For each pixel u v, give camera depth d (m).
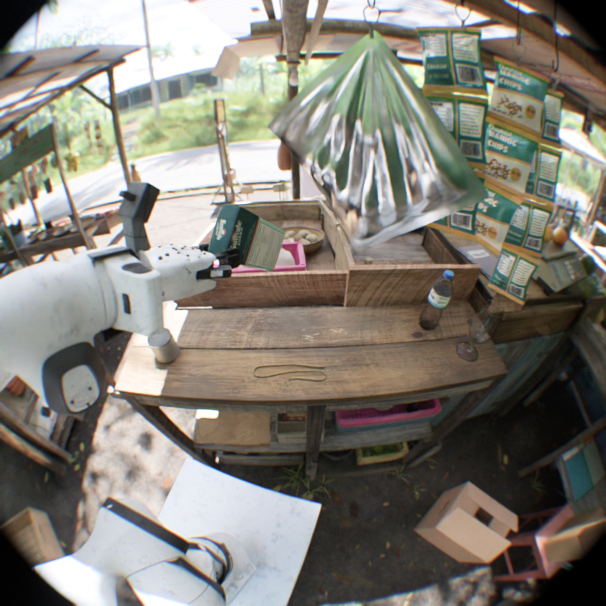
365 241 0.357
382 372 0.656
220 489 0.550
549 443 1.129
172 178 5.517
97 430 1.319
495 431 1.324
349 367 0.672
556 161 0.242
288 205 1.902
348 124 0.261
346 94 0.240
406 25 0.775
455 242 1.001
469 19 0.503
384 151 0.258
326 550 0.910
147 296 0.214
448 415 0.882
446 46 0.184
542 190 0.282
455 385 0.621
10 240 1.416
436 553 0.803
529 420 1.318
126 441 1.307
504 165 0.269
